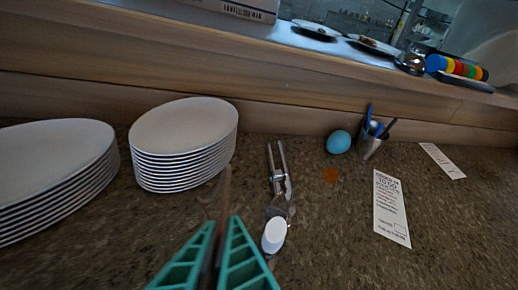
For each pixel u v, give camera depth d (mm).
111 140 253
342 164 431
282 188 336
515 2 509
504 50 540
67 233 212
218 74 357
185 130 289
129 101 337
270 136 442
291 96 419
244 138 413
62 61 290
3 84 282
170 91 350
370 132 509
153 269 208
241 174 337
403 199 395
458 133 648
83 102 320
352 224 317
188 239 238
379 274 266
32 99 300
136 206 252
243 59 355
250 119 417
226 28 299
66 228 216
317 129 480
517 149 815
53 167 215
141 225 237
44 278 182
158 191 260
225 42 274
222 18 349
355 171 424
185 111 323
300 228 288
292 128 458
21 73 285
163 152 239
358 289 245
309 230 289
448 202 425
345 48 449
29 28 263
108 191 258
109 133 262
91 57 296
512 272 326
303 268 247
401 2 3477
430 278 280
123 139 329
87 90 313
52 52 282
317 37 468
